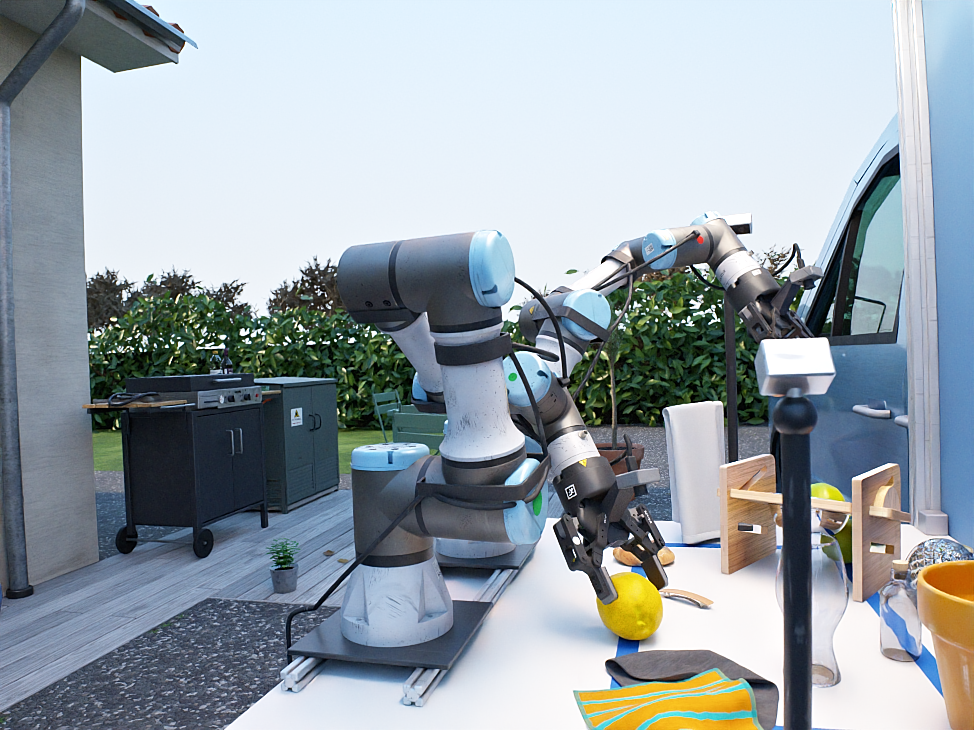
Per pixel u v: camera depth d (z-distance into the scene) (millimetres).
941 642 543
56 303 3468
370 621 732
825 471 2307
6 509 3077
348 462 7188
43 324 3386
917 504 1189
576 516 818
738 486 1019
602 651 759
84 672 2311
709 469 1186
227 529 4357
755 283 1044
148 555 3782
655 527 850
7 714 2014
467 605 845
